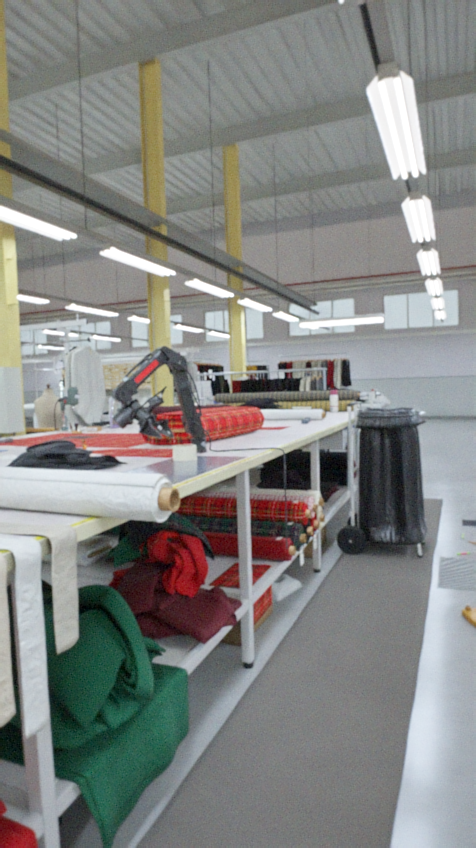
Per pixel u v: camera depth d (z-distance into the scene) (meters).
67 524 1.064
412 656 2.262
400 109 3.327
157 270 7.413
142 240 19.629
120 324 20.260
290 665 2.228
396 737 1.742
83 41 8.264
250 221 18.027
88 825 1.428
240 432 2.837
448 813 1.425
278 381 7.643
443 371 16.125
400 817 1.419
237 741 1.754
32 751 1.084
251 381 7.637
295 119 10.690
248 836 1.371
